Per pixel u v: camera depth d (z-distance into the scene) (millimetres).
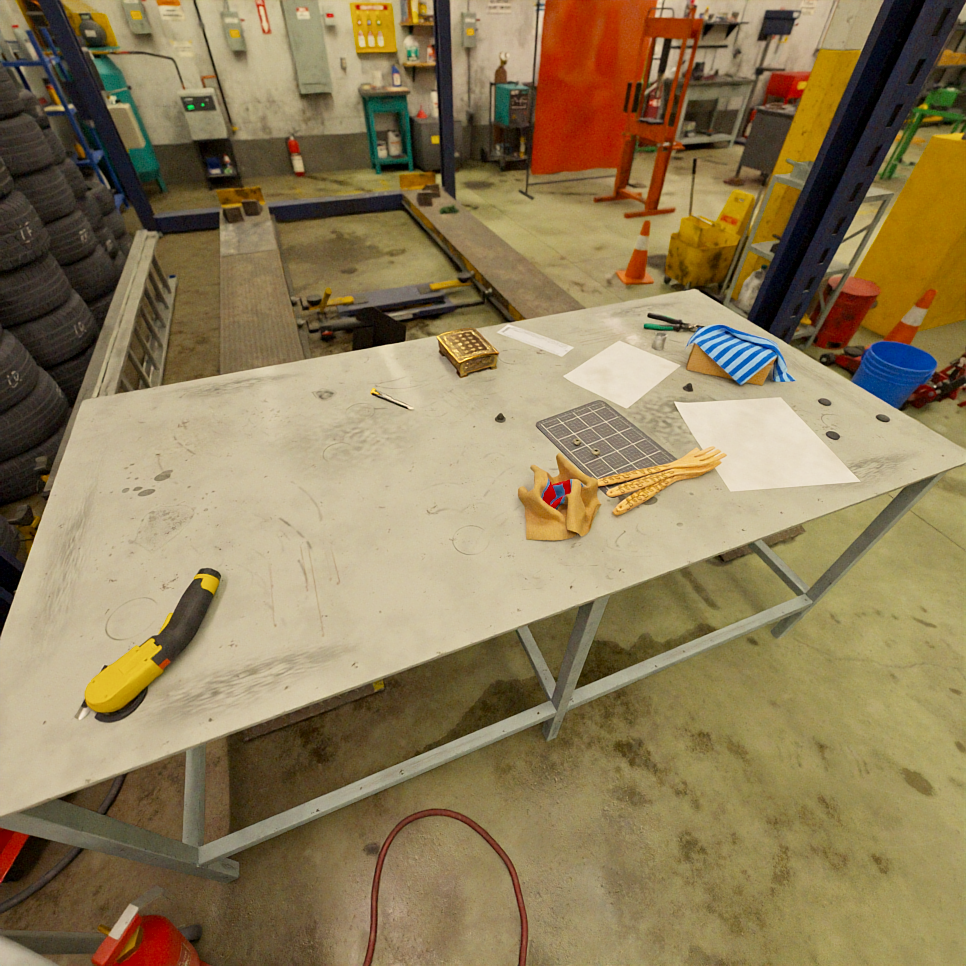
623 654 1721
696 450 1090
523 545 921
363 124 6498
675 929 1208
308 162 6557
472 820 1358
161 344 3174
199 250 4531
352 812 1379
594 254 4512
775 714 1577
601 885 1267
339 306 3546
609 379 1333
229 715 698
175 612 765
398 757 1481
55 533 936
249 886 1262
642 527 955
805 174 2756
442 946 1184
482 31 6297
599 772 1455
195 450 1112
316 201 5111
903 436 1163
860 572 1977
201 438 1143
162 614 813
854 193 1711
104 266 3211
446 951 1177
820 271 1911
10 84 2580
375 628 797
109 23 4947
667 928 1209
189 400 1253
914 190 3035
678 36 4388
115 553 903
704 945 1187
